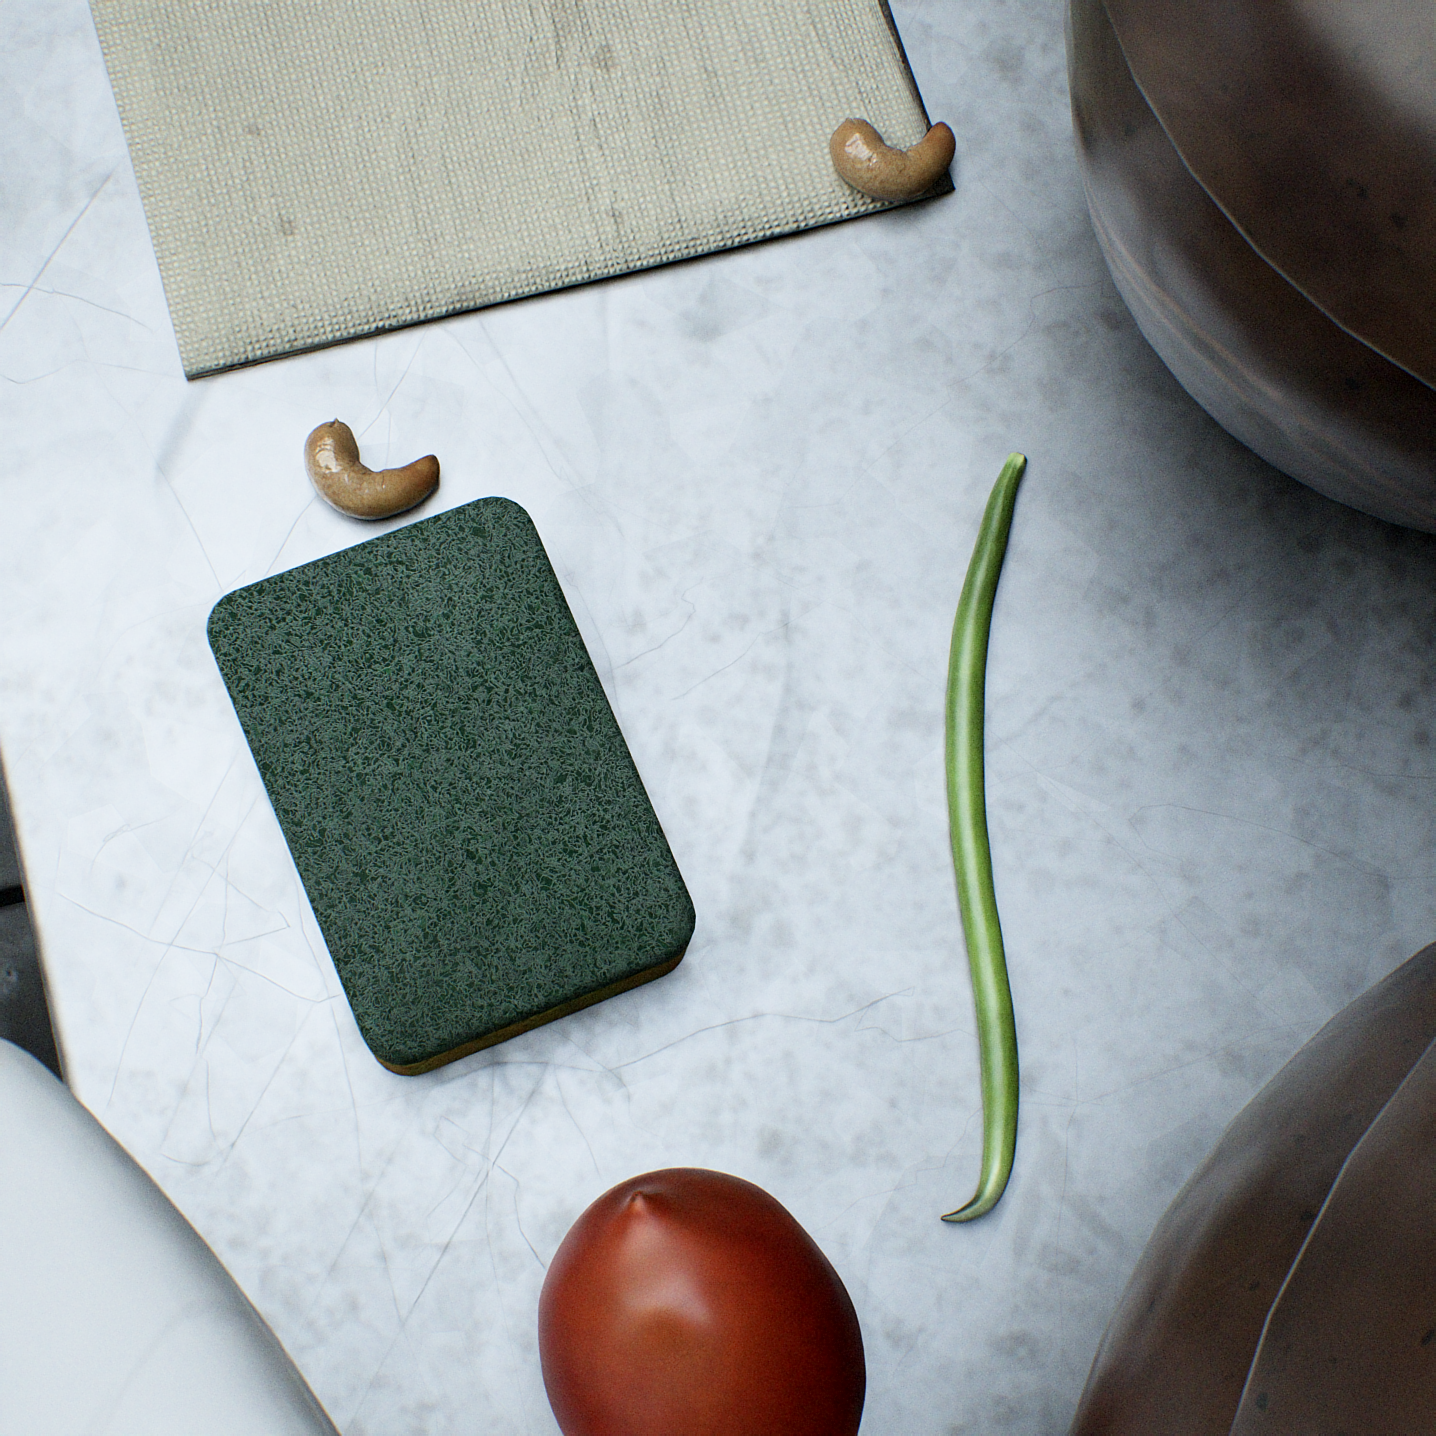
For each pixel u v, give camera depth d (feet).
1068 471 1.761
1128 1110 1.667
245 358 1.732
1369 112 1.175
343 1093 1.639
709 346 1.766
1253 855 1.709
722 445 1.750
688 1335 1.404
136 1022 1.641
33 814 1.666
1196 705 1.730
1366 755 1.729
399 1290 1.614
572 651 1.604
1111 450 1.767
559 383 1.753
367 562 1.609
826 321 1.775
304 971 1.655
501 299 1.752
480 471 1.736
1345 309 1.253
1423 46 1.161
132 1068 1.634
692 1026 1.662
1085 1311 1.637
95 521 1.712
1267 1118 1.166
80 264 1.752
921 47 1.825
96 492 1.717
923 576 1.738
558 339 1.760
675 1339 1.404
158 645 1.696
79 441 1.724
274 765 1.577
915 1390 1.619
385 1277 1.615
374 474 1.699
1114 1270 1.643
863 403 1.763
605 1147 1.641
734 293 1.775
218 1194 1.620
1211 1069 1.676
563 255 1.761
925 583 1.737
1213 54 1.232
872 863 1.693
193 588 1.706
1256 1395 0.914
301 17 1.789
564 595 1.618
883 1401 1.617
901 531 1.745
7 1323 0.466
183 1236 0.497
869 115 1.802
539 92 1.787
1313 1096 1.139
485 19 1.798
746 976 1.671
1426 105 1.162
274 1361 0.477
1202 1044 1.679
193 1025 1.643
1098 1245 1.646
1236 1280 1.090
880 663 1.723
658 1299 1.408
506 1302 1.616
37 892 1.656
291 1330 1.605
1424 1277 0.863
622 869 1.575
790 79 1.802
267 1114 1.633
